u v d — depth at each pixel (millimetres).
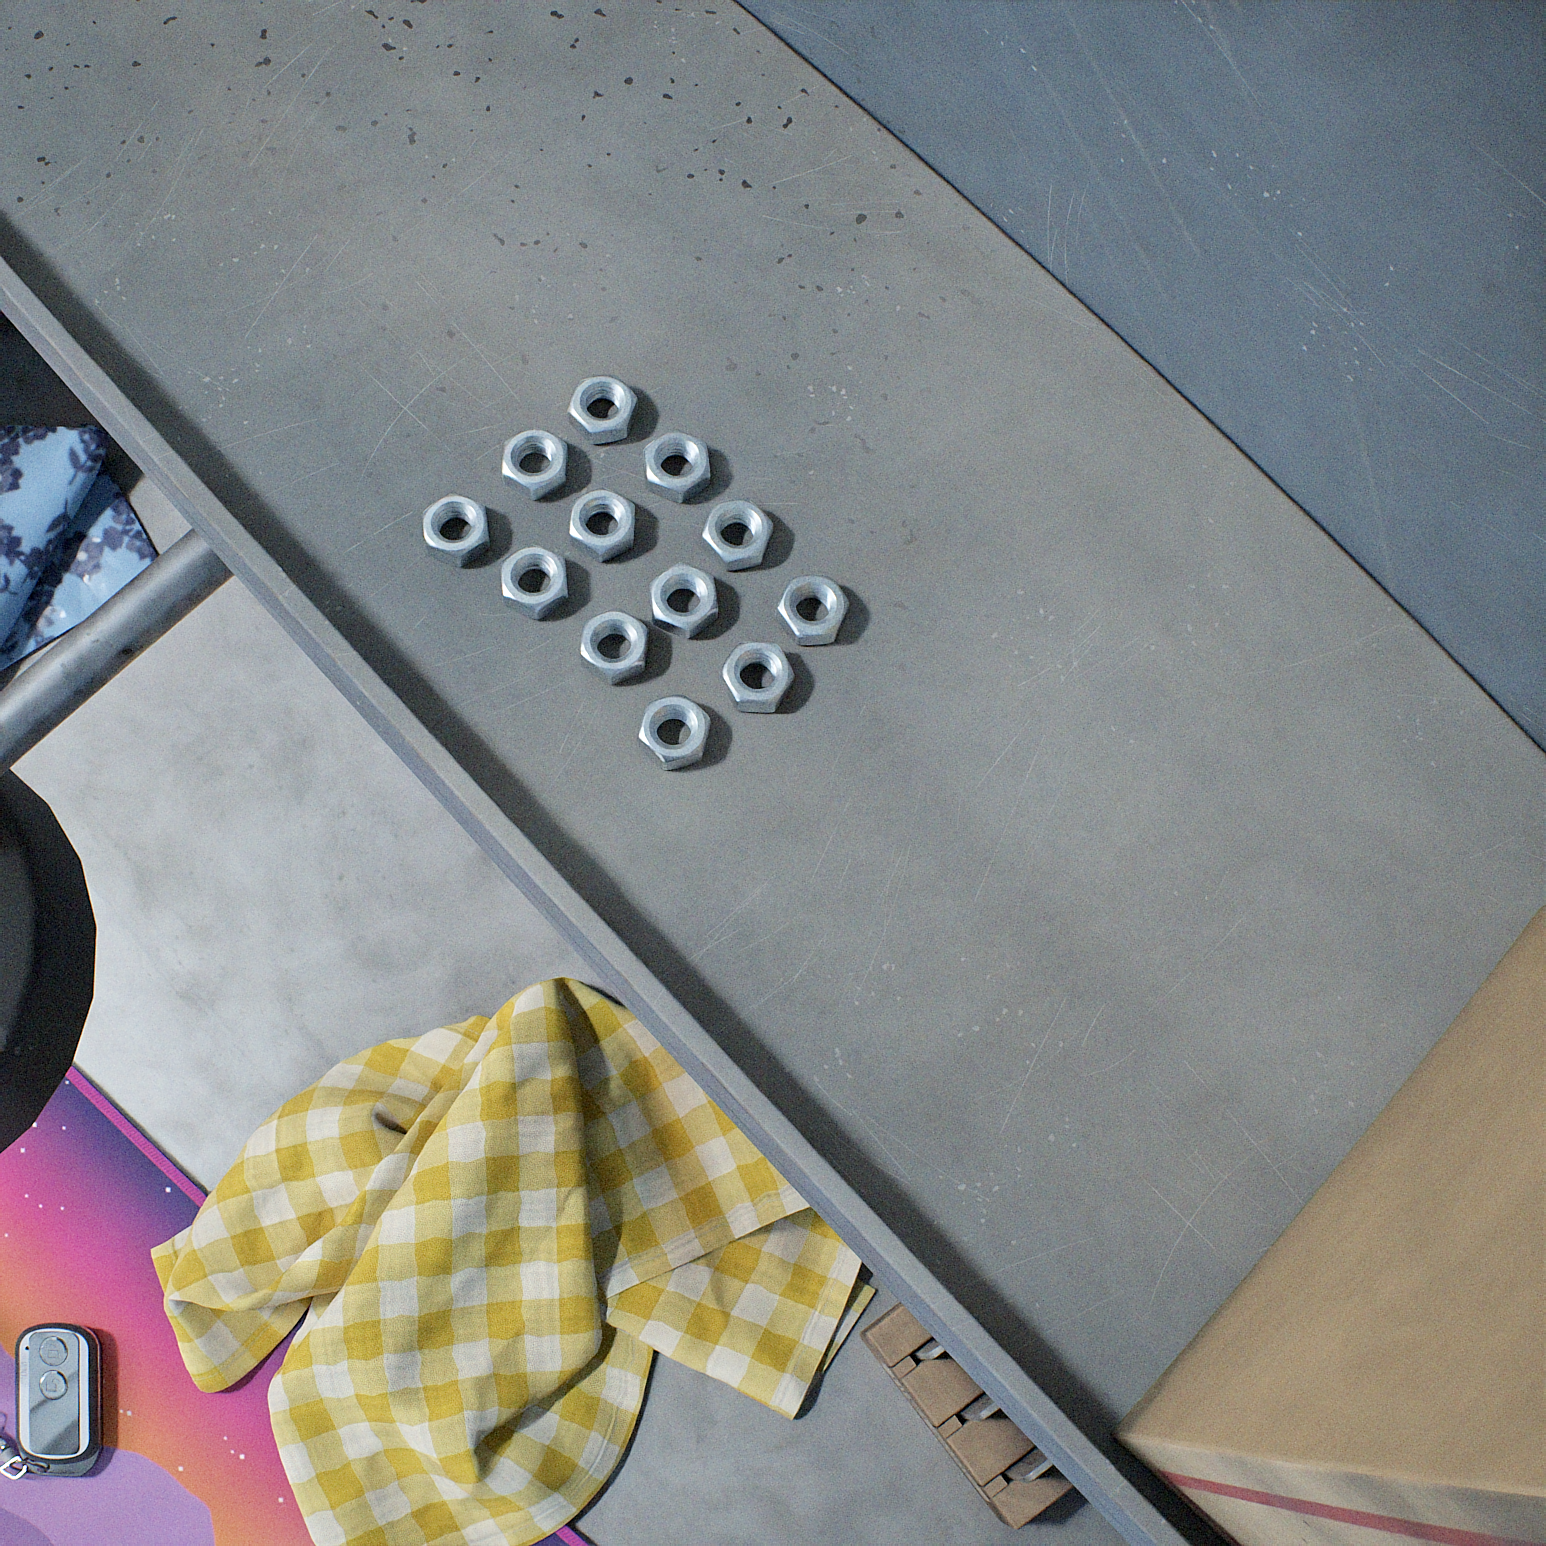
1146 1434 319
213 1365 751
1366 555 389
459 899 826
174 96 421
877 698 383
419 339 403
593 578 389
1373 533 382
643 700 382
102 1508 747
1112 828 376
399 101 421
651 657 384
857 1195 340
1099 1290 351
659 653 385
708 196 414
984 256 411
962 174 411
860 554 391
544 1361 753
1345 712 383
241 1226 761
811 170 416
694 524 392
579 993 804
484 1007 813
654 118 420
